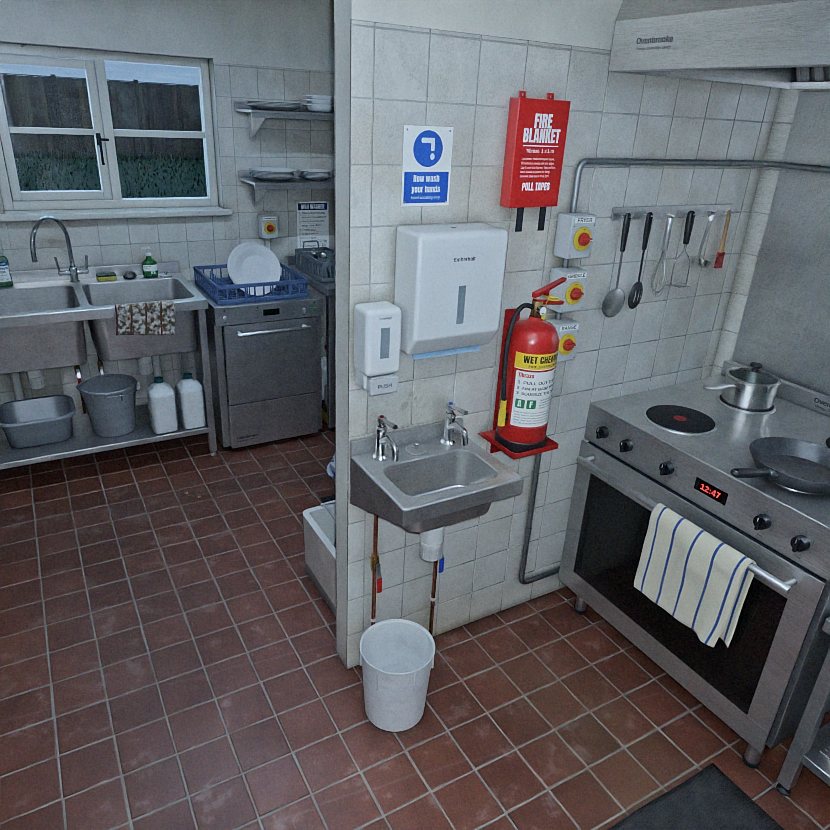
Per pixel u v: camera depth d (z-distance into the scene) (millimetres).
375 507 1908
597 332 2345
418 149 1745
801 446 1998
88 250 3605
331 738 2108
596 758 2086
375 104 1645
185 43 3462
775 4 1433
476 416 2211
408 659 2268
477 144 1828
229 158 3781
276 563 2898
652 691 2345
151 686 2261
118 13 3274
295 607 2651
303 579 2810
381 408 2006
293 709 2202
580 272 2102
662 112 2110
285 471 3629
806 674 1877
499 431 2148
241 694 2248
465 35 1693
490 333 1947
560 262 2137
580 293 2107
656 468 2131
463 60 1716
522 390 2038
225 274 4019
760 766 2087
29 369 3146
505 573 2605
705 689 2090
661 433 2136
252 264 3614
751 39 1491
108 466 3590
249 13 3554
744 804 1961
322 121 3959
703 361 2718
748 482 1867
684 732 2192
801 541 1721
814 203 2300
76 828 1812
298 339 3717
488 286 1868
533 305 1994
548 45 1820
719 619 1905
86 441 3453
